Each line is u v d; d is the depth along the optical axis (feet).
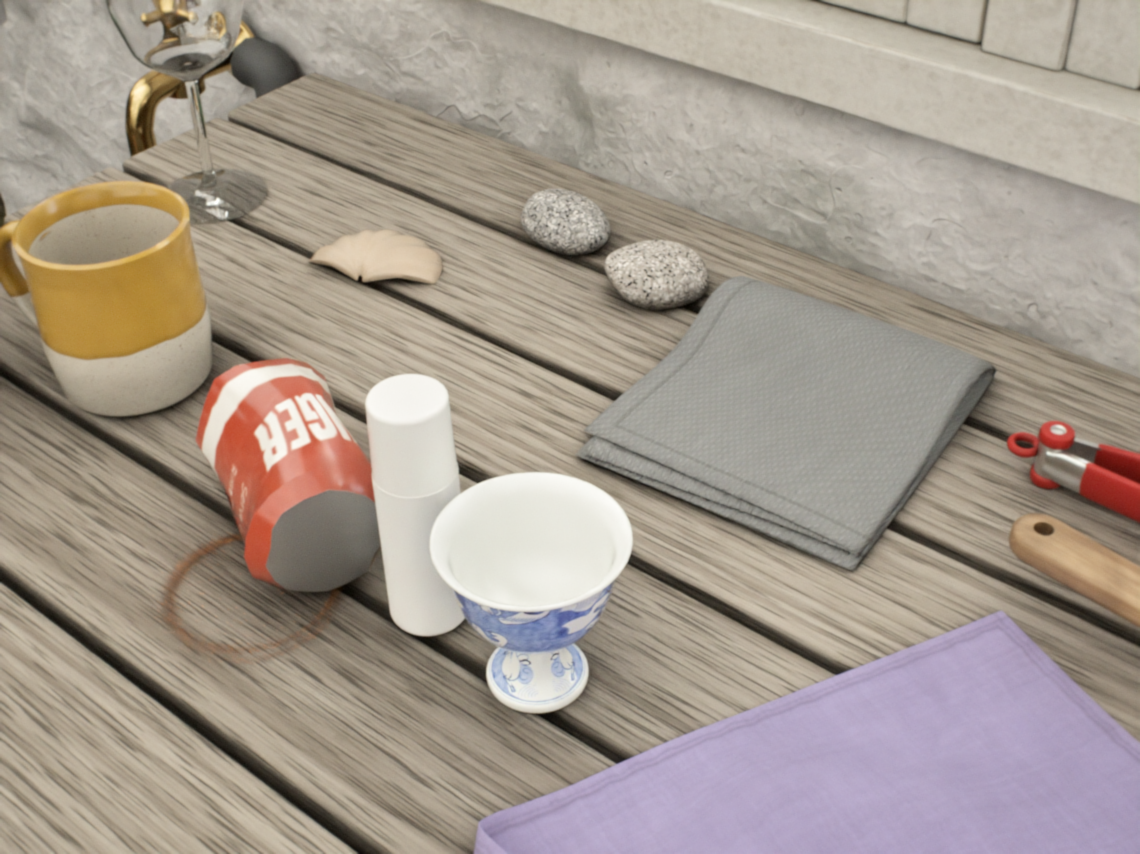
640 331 2.562
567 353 2.513
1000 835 1.678
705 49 2.765
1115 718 1.849
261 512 1.919
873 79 2.558
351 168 3.097
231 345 2.583
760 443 2.257
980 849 1.664
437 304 2.647
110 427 2.378
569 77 3.217
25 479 2.274
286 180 3.030
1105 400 2.377
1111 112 2.306
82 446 2.337
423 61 3.431
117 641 1.994
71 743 1.852
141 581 2.086
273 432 2.011
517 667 1.883
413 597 1.937
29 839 1.735
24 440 2.352
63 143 4.795
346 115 3.266
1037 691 1.883
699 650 1.959
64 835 1.739
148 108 3.646
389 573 1.938
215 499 2.242
